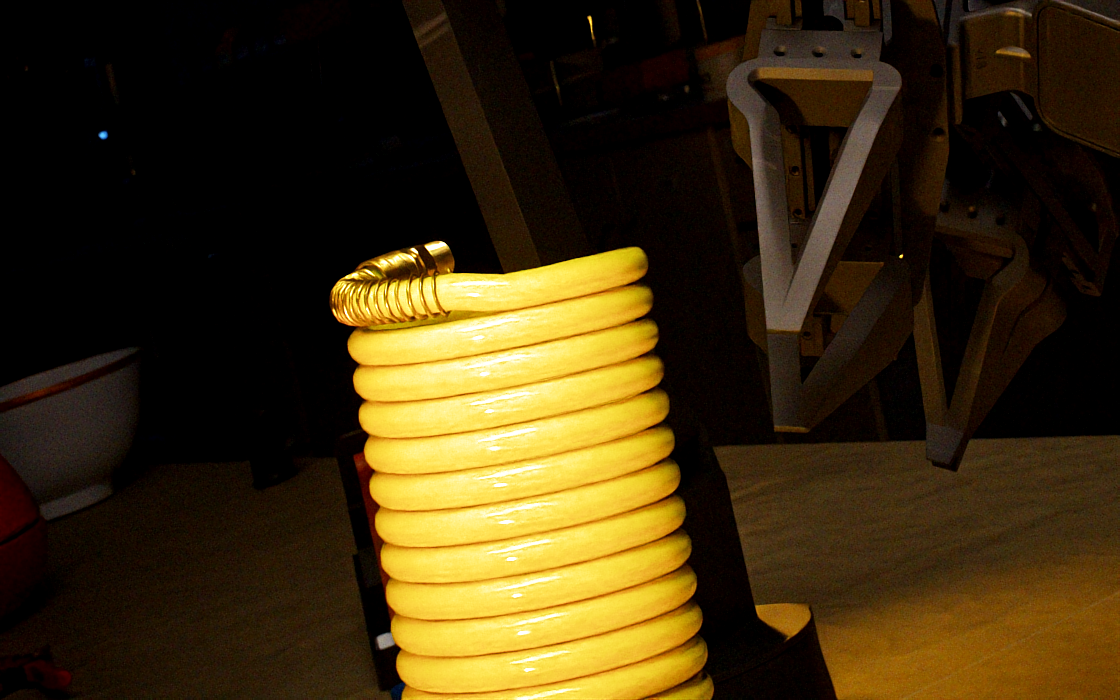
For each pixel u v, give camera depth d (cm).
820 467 233.7
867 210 103.2
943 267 124.5
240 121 918.0
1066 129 104.8
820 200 95.9
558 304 98.8
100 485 350.3
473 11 145.0
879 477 222.9
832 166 105.4
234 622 248.9
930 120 103.6
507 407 98.1
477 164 143.6
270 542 283.3
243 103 913.4
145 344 906.7
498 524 98.2
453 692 99.5
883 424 543.4
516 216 142.9
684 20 694.2
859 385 99.3
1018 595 177.1
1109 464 203.1
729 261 573.7
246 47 846.3
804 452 242.0
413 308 98.7
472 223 662.9
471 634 98.6
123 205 1522.9
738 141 98.6
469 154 143.7
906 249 106.7
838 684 170.4
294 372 759.8
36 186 1218.6
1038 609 172.7
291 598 251.2
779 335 99.7
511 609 98.3
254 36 844.2
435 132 805.4
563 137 613.1
